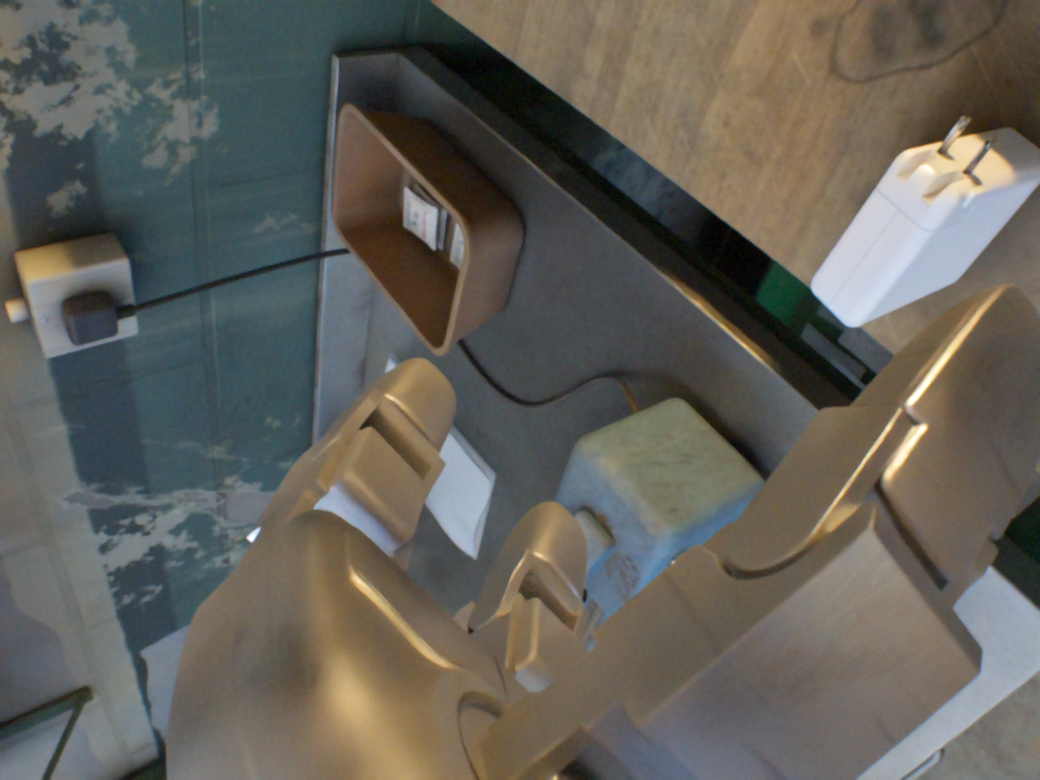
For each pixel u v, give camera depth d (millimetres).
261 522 169
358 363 981
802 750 92
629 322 595
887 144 402
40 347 679
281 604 114
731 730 90
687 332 552
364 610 115
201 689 110
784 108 443
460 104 682
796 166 448
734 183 485
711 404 554
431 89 708
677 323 557
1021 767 1344
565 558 223
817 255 454
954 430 100
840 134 421
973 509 101
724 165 487
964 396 102
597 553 502
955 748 1444
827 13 405
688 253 620
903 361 109
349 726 94
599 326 623
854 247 327
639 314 585
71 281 654
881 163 408
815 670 90
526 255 670
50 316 662
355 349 961
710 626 93
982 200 313
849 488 95
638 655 98
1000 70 349
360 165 748
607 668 100
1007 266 372
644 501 484
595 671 101
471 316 676
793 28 423
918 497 97
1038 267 361
